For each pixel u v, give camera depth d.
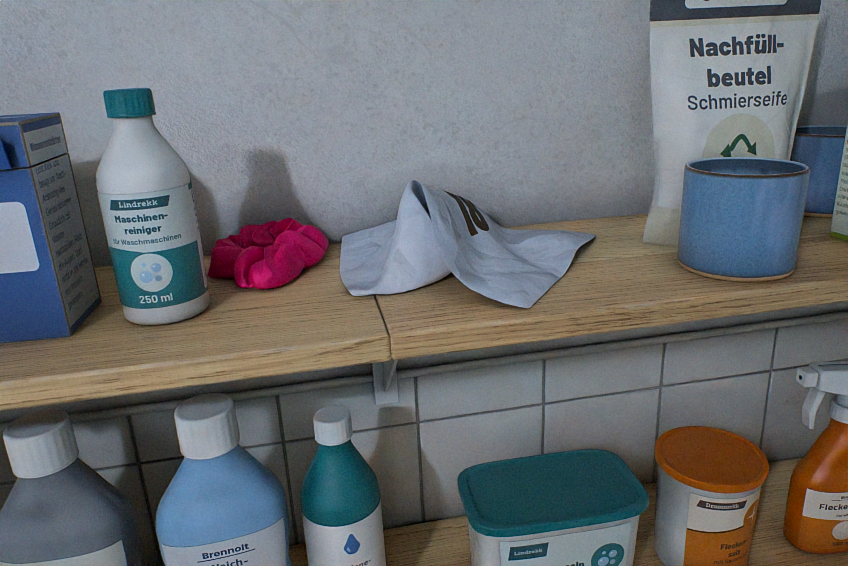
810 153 0.668
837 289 0.512
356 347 0.447
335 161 0.660
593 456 0.720
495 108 0.675
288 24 0.612
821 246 0.591
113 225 0.459
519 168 0.700
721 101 0.570
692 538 0.681
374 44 0.633
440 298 0.511
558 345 0.778
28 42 0.576
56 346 0.457
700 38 0.566
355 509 0.595
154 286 0.470
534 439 0.806
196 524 0.557
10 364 0.432
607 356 0.790
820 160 0.664
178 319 0.485
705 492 0.657
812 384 0.671
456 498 0.811
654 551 0.743
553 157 0.704
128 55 0.594
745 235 0.500
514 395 0.781
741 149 0.576
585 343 0.785
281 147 0.646
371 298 0.518
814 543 0.720
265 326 0.474
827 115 0.753
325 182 0.665
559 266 0.563
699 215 0.519
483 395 0.772
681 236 0.547
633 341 0.787
